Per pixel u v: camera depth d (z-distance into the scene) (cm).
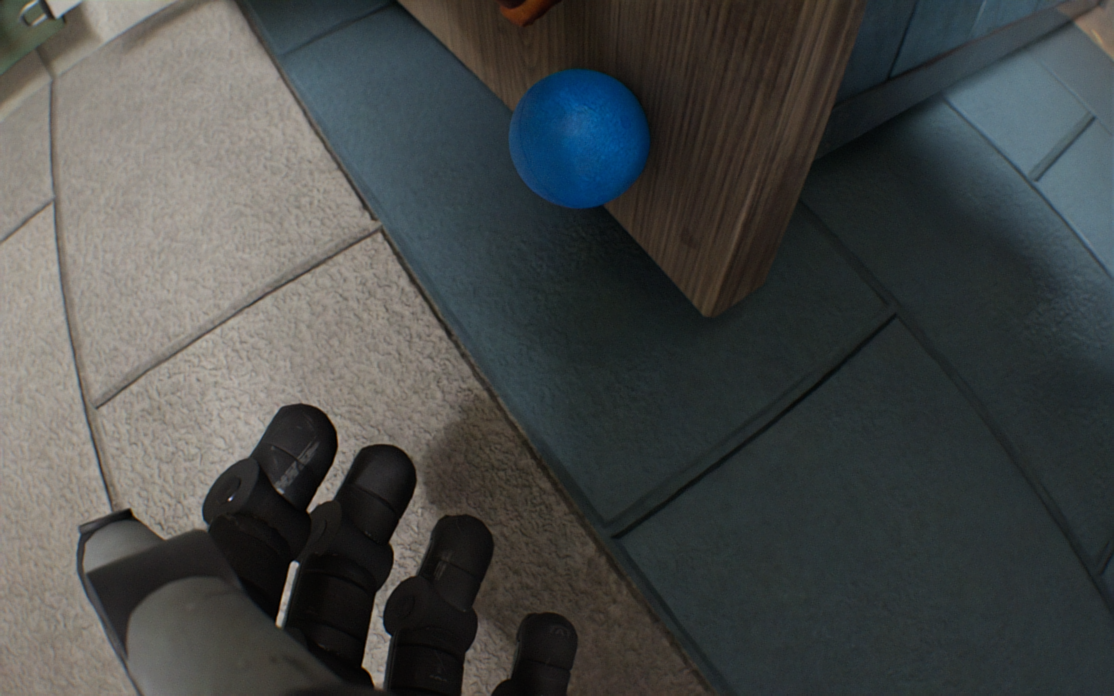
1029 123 52.7
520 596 33.8
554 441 37.8
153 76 55.6
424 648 20.5
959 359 40.0
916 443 37.3
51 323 41.8
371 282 42.9
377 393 39.2
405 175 47.1
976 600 32.3
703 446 37.6
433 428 38.2
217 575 11.0
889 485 36.1
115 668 30.3
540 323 41.3
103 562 11.3
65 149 51.5
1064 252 44.8
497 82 42.1
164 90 54.2
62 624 31.2
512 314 41.6
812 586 33.6
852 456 37.1
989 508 35.0
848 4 19.5
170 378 39.6
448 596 22.2
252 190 47.0
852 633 32.1
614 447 37.6
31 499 35.0
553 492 36.5
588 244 44.1
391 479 22.4
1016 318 41.6
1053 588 32.0
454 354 40.4
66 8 44.1
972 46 40.5
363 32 56.1
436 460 37.3
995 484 35.8
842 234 44.8
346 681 17.7
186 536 11.6
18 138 53.5
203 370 39.9
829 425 38.0
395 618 21.9
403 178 47.0
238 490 17.6
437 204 45.8
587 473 36.9
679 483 36.6
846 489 36.1
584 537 35.3
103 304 42.5
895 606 32.7
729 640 32.4
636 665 32.0
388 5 58.2
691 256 33.2
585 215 45.2
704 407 38.7
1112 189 49.3
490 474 36.9
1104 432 37.0
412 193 46.3
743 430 38.0
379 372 39.8
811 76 22.0
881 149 49.1
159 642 8.7
